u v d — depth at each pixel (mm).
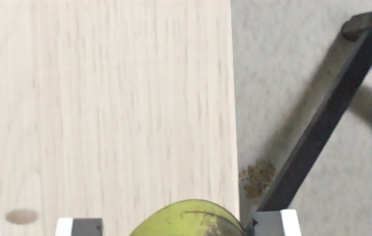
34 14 346
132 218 355
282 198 965
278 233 258
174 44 354
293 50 1093
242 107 1089
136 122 353
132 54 352
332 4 1096
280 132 1097
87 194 353
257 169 1096
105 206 354
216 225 258
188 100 356
